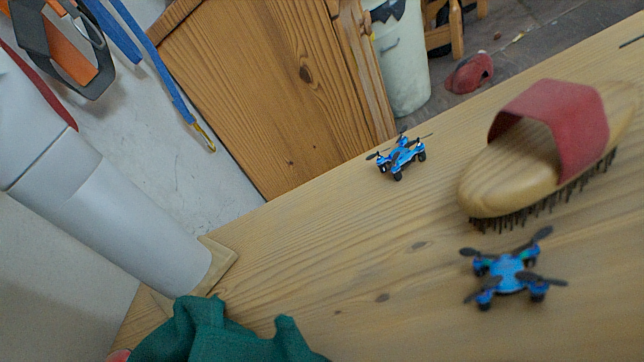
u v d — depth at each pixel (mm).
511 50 1401
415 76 1427
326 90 694
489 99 305
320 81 679
